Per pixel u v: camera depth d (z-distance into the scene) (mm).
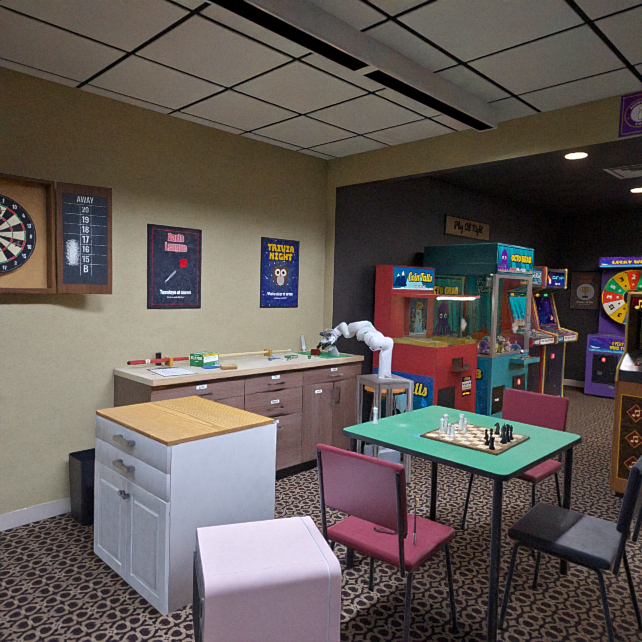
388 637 2233
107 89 3235
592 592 2623
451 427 2598
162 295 3714
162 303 3717
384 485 1948
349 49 2369
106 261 3257
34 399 3178
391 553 2039
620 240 7976
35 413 3187
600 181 5880
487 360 5143
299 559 1858
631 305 3889
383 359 3854
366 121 3693
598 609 2485
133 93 3287
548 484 4071
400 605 2458
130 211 3524
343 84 3040
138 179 3549
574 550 2120
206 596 1695
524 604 2501
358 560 2849
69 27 2473
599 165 5162
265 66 2825
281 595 1771
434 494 3319
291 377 3954
